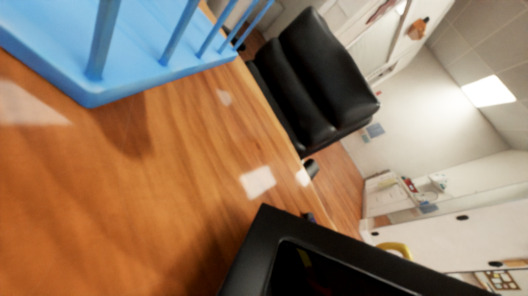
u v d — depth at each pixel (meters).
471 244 1.897
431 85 4.160
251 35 3.724
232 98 0.230
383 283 0.089
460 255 1.959
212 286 0.101
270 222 0.108
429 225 2.075
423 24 2.016
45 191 0.072
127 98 0.120
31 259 0.062
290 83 0.620
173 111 0.144
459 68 3.564
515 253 1.730
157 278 0.085
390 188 3.409
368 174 5.171
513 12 2.110
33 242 0.064
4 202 0.064
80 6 0.109
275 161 0.231
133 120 0.115
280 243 0.100
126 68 0.112
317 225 0.112
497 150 3.728
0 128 0.072
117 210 0.086
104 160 0.092
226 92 0.226
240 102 0.241
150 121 0.124
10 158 0.070
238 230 0.133
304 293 0.080
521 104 2.772
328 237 0.105
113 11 0.071
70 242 0.070
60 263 0.066
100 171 0.089
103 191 0.086
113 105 0.110
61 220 0.071
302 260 0.093
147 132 0.118
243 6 1.919
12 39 0.079
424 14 2.007
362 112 0.538
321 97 0.581
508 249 1.753
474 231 1.870
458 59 3.433
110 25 0.075
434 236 2.063
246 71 0.321
